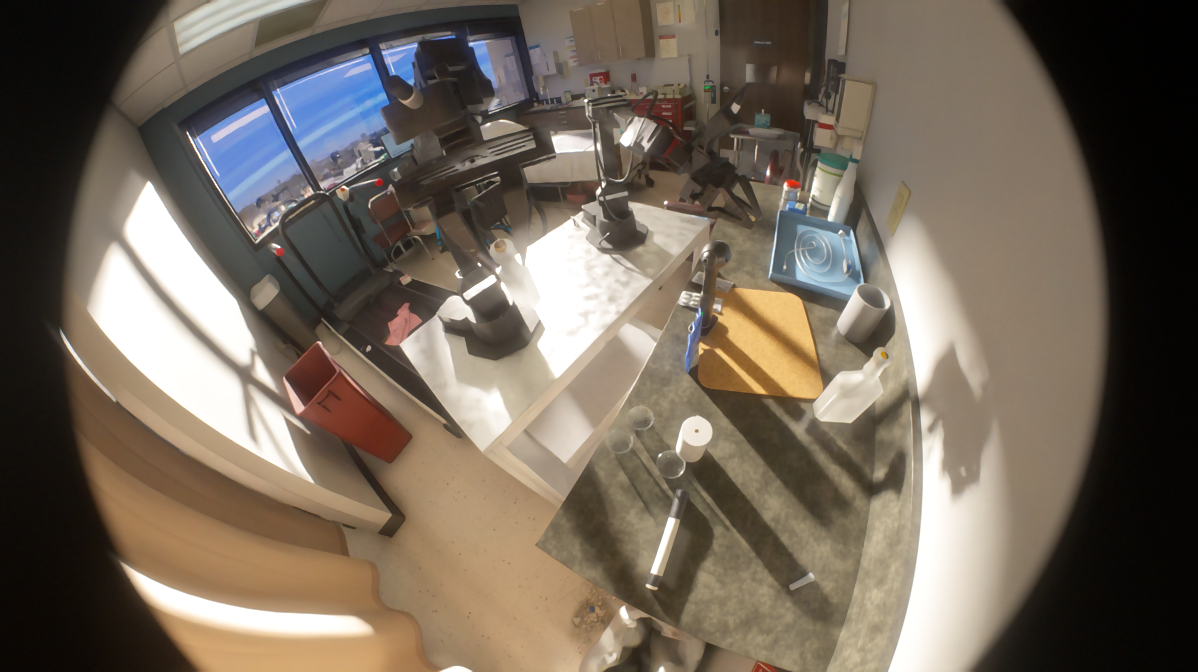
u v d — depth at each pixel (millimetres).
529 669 702
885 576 188
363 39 1892
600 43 2873
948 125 251
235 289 1588
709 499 371
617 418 489
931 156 319
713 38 2477
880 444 335
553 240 1042
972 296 214
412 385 1545
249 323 1425
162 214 760
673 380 520
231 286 1526
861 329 460
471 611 873
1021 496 74
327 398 1004
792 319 558
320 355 1252
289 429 935
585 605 869
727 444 421
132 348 273
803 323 545
